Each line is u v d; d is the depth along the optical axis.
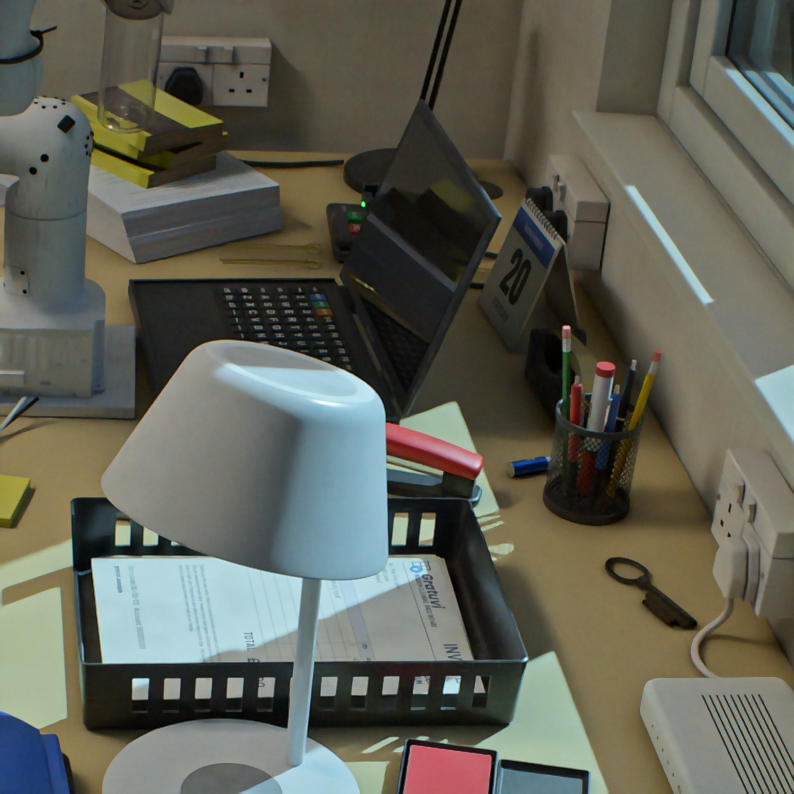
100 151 2.462
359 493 1.382
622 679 1.781
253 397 1.346
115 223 2.377
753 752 1.650
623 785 1.659
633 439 1.953
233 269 2.400
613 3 2.315
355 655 1.736
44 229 2.011
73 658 1.733
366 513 1.391
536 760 1.676
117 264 2.386
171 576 1.810
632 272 2.269
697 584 1.919
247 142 2.769
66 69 2.670
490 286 2.355
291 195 2.603
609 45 2.345
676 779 1.637
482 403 2.175
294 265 2.424
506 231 2.568
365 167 2.655
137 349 2.209
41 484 1.960
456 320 2.338
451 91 2.767
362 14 2.687
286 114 2.754
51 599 1.802
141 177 2.418
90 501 1.820
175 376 1.395
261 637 1.746
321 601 1.799
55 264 2.035
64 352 2.048
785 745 1.662
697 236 2.093
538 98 2.643
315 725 1.682
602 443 1.948
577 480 2.033
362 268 2.280
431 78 2.753
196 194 2.414
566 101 2.513
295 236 2.495
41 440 2.030
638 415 1.949
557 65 2.548
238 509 1.347
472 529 1.854
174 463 1.359
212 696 1.649
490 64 2.752
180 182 2.441
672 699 1.701
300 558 1.359
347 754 1.660
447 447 1.983
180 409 1.368
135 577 1.804
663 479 2.078
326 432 1.355
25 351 2.043
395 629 1.774
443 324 2.039
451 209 2.084
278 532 1.352
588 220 2.348
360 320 2.251
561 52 2.528
